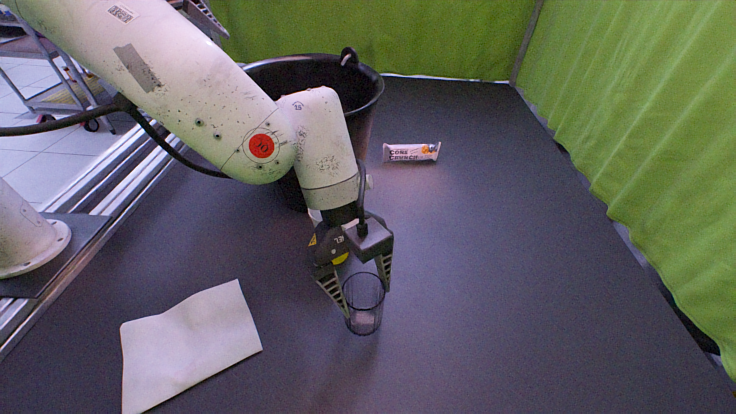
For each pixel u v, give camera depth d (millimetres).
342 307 432
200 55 223
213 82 227
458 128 1021
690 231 567
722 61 527
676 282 585
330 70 704
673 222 599
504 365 480
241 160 250
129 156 787
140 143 828
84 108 2042
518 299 566
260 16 1209
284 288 556
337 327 510
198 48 223
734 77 502
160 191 723
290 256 608
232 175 259
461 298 561
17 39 1968
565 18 1003
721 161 518
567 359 492
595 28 849
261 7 1187
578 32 928
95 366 448
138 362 449
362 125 571
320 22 1212
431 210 726
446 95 1207
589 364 488
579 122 902
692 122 562
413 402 437
